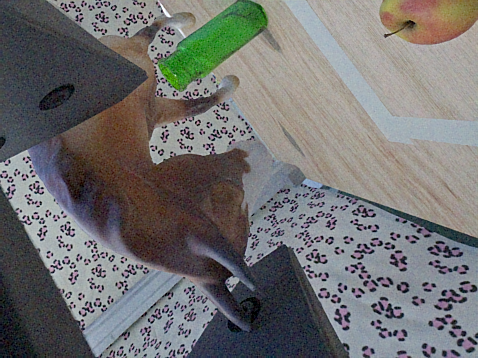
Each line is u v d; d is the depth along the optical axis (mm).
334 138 581
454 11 262
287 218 734
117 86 87
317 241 616
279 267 75
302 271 72
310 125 619
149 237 69
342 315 493
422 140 425
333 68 475
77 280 765
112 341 711
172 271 67
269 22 532
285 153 788
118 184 79
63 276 759
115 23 838
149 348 664
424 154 437
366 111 473
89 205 75
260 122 798
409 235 535
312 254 599
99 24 837
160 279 740
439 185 451
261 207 817
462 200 436
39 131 79
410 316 447
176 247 67
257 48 608
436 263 486
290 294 64
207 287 68
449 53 331
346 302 504
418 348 412
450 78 346
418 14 273
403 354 416
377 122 469
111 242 70
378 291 495
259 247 709
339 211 648
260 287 73
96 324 733
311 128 623
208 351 67
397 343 430
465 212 445
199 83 859
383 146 491
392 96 419
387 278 502
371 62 413
